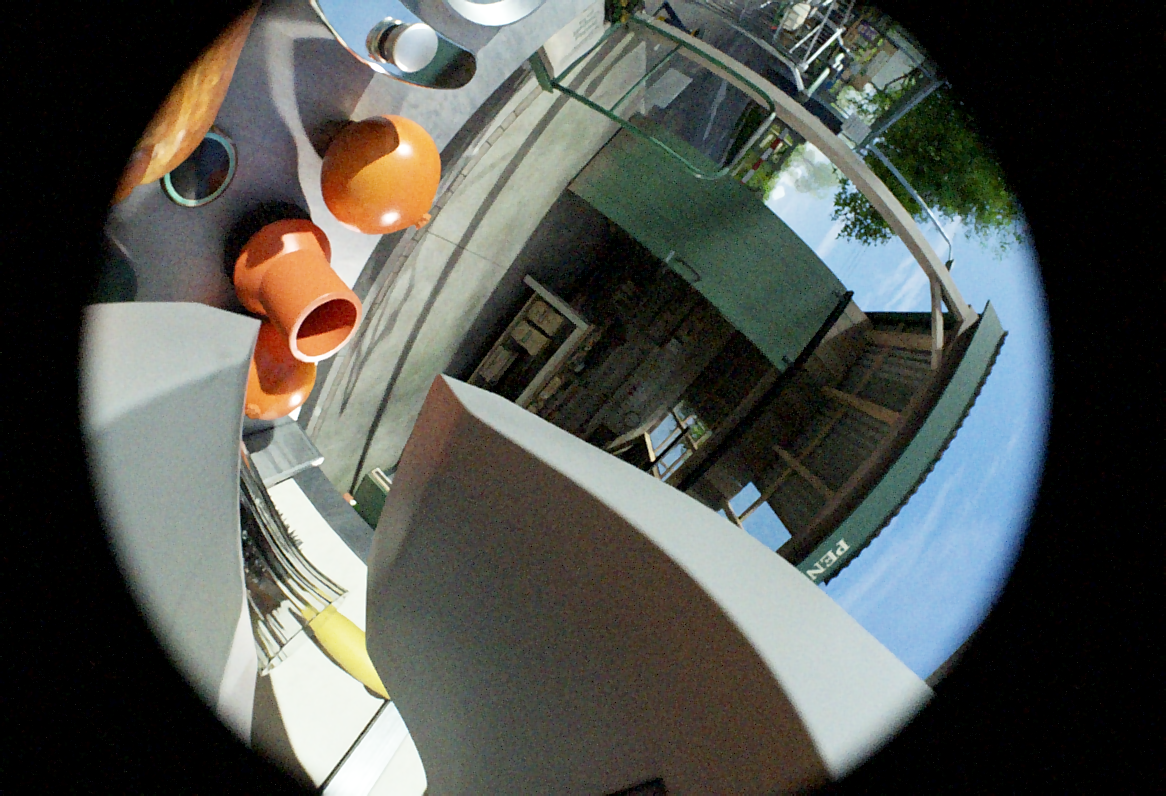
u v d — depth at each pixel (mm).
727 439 2305
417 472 50
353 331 173
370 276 1359
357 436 2333
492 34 159
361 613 211
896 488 1072
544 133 1546
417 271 1641
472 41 155
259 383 156
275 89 88
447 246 1701
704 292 2158
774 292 2049
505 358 3202
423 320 2067
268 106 93
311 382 200
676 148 2036
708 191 2043
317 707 118
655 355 5237
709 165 2007
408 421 3114
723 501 2342
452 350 2845
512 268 2637
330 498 281
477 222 1758
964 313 937
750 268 2064
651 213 2153
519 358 5348
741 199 2000
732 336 5014
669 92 908
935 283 993
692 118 3027
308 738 94
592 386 5510
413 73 91
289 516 229
